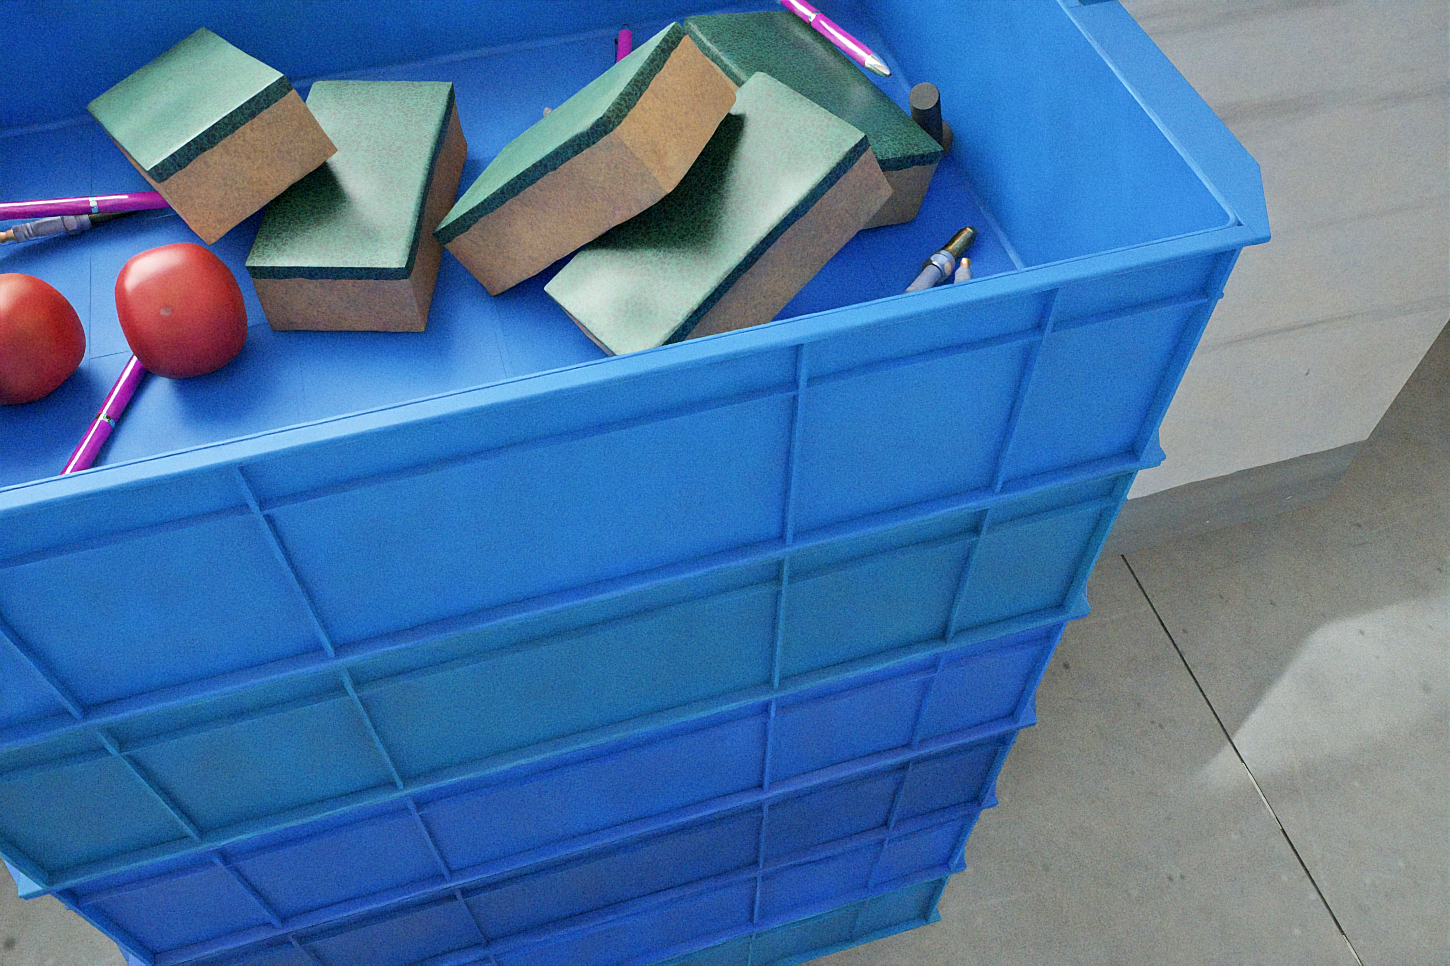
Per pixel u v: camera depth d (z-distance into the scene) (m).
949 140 0.689
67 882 0.601
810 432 0.495
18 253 0.659
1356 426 1.326
